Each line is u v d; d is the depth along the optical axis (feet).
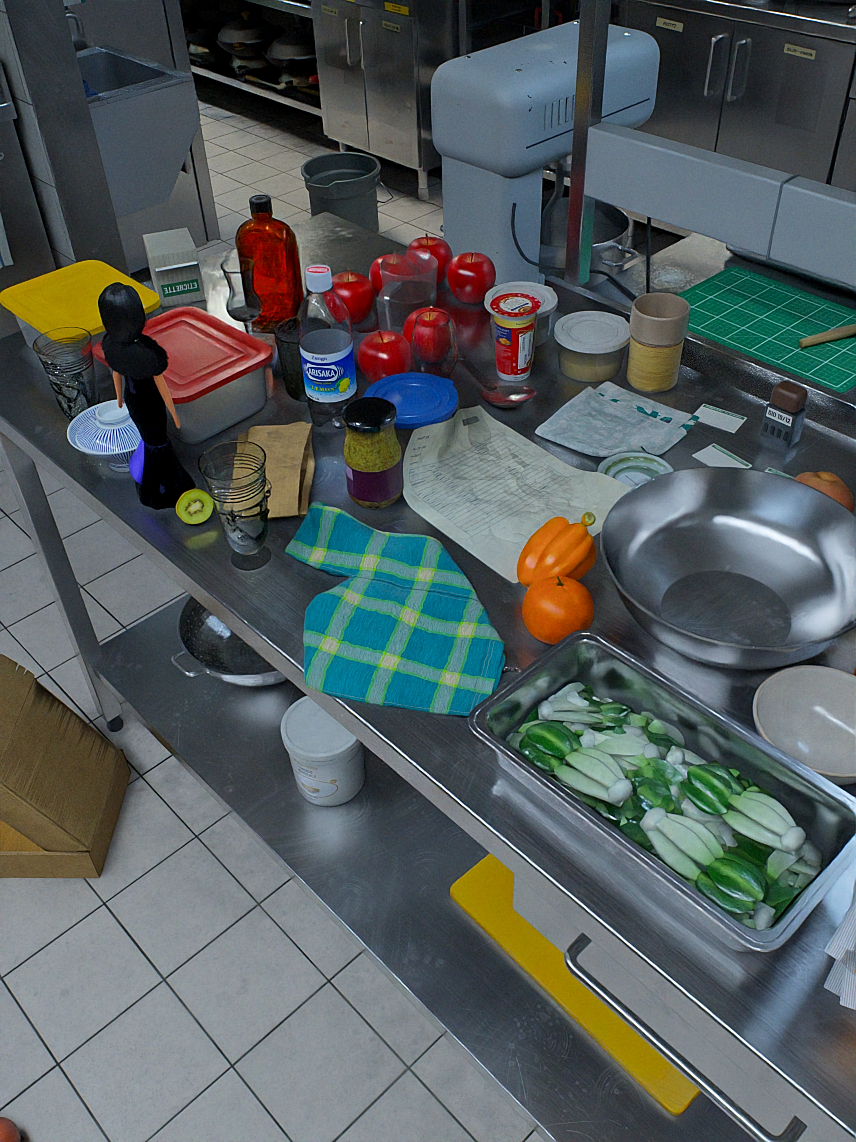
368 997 5.586
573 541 3.612
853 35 9.208
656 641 3.557
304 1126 5.103
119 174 8.995
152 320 4.802
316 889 5.286
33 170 8.595
